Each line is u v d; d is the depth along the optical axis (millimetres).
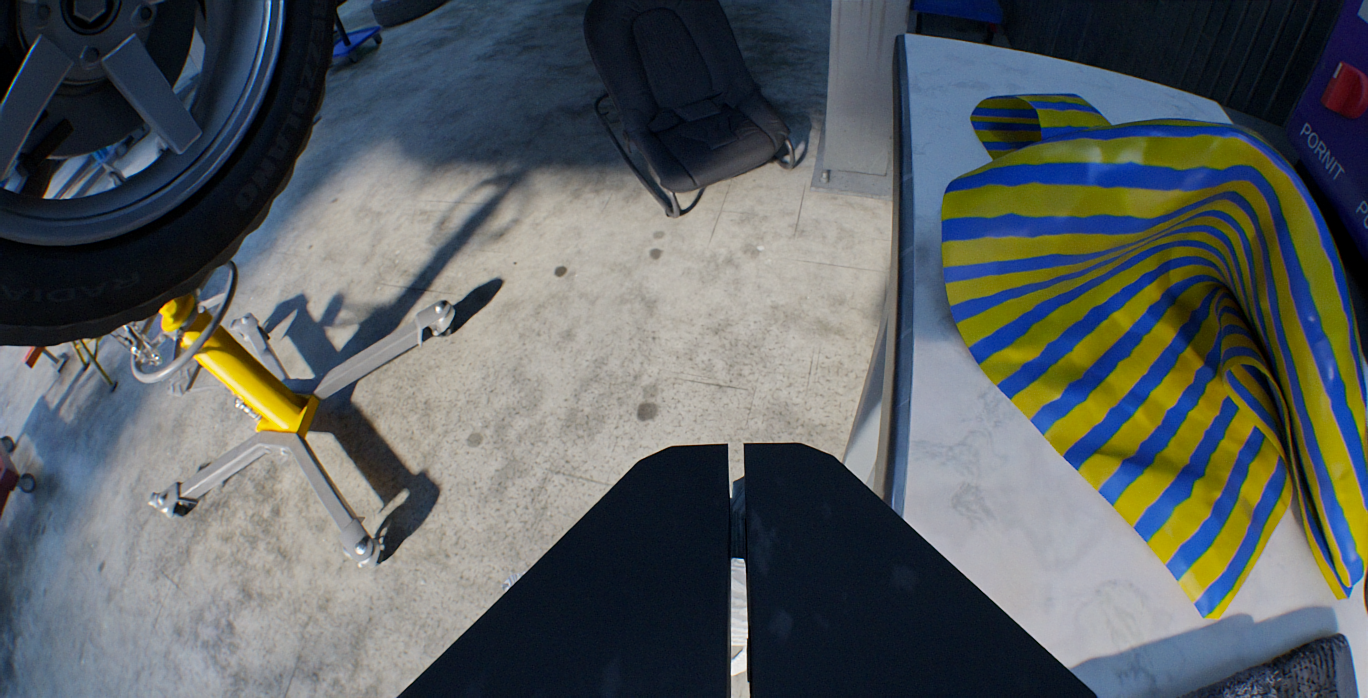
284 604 972
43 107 215
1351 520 104
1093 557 145
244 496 1145
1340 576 109
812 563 64
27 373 1586
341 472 1181
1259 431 151
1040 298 189
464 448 1204
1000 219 160
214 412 1324
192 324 857
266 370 1088
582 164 1832
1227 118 296
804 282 1419
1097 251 155
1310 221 98
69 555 999
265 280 1674
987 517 159
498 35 2757
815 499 77
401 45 2965
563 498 1116
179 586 979
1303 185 98
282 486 1162
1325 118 214
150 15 289
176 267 369
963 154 271
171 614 929
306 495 1145
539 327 1405
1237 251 147
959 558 152
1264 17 564
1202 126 118
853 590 59
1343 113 191
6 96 176
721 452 92
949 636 50
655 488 82
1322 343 104
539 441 1203
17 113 190
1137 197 134
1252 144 106
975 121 282
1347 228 205
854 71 1381
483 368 1340
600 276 1495
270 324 1528
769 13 2545
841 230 1525
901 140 288
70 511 1102
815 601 58
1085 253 157
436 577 1019
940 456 174
